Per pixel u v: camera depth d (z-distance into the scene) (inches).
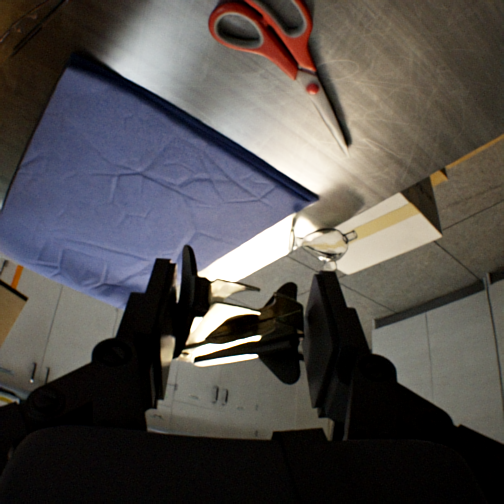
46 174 18.82
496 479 3.31
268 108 15.08
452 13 10.82
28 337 87.79
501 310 83.24
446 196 70.22
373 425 3.59
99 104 14.85
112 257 25.06
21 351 85.41
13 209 21.24
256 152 17.07
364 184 18.12
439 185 68.07
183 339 4.86
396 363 102.94
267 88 14.31
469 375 84.95
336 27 11.97
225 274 25.98
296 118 15.37
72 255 24.86
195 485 2.62
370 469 2.86
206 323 5.49
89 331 98.47
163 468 2.73
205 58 13.39
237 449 2.99
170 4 11.65
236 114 15.44
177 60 13.51
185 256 5.61
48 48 12.99
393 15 11.30
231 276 26.14
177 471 2.72
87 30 12.43
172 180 18.71
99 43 12.91
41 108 15.45
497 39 11.22
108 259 25.29
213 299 5.56
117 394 3.63
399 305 107.96
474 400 81.23
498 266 88.10
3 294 9.46
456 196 69.89
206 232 22.02
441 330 96.10
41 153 17.59
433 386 91.42
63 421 3.58
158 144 16.84
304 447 3.01
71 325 96.00
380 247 41.30
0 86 14.37
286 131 15.97
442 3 10.61
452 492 2.65
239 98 14.79
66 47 12.99
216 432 109.60
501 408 75.10
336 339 4.54
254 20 11.62
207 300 5.01
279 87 14.23
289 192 18.82
